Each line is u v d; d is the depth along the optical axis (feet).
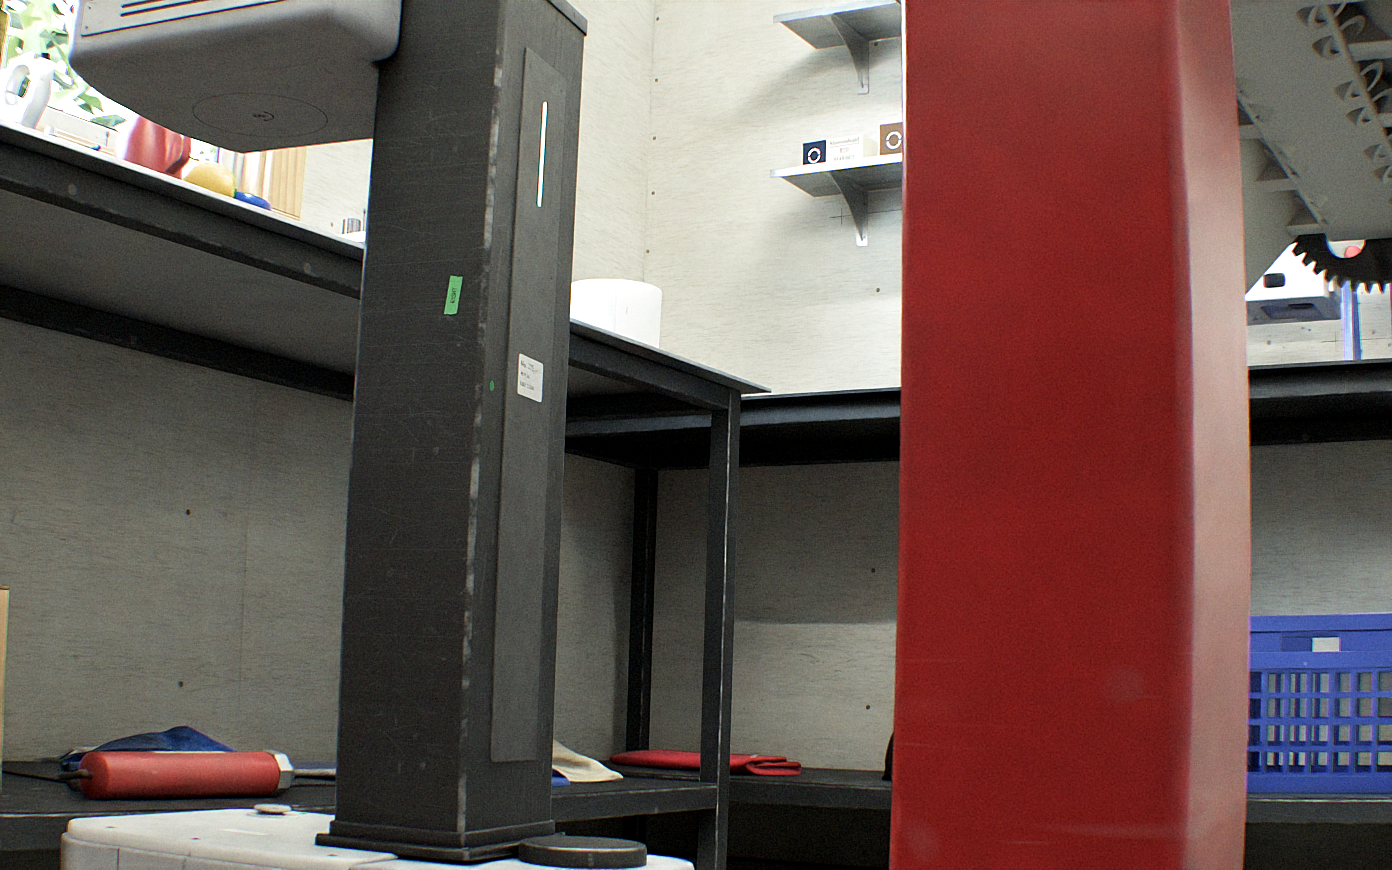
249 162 9.697
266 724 9.522
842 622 12.077
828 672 12.075
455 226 4.360
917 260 1.673
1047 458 1.577
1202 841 1.522
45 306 7.923
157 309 8.210
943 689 1.596
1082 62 1.611
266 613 9.580
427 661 4.206
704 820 9.601
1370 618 8.741
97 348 8.559
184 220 6.251
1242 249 1.775
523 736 4.439
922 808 1.589
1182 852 1.466
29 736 8.018
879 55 12.561
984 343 1.625
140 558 8.761
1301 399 8.896
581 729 12.312
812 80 12.822
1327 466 10.494
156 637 8.828
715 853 9.537
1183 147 1.563
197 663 9.081
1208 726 1.546
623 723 12.804
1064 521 1.560
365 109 4.903
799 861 12.013
